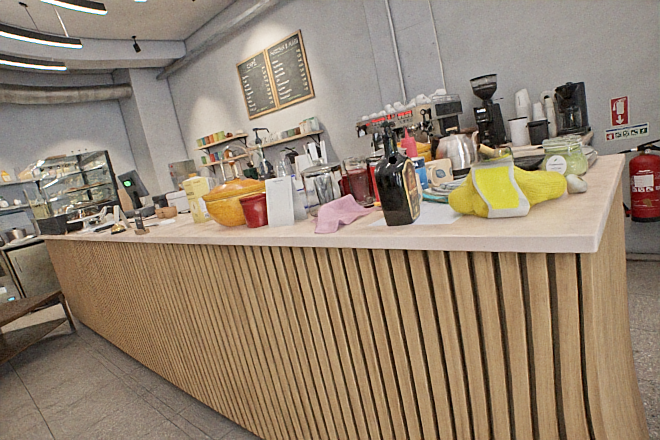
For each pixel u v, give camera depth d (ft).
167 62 17.514
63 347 10.467
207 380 5.707
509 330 2.258
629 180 8.097
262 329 4.146
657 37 7.335
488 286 2.270
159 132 19.072
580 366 2.031
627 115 7.802
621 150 8.038
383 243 2.551
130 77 17.970
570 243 1.794
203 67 17.085
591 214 2.003
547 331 2.102
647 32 7.382
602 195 2.310
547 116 8.266
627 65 7.610
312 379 3.816
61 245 10.236
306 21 12.631
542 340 2.136
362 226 2.942
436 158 4.254
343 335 3.282
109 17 13.158
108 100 19.182
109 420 6.523
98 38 14.654
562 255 1.940
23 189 16.398
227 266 4.248
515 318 2.212
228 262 4.208
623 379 3.029
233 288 4.303
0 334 11.312
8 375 9.538
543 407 2.241
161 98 19.165
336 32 12.001
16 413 7.650
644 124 7.683
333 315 3.290
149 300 6.331
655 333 5.720
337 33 11.988
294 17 12.907
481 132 9.285
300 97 13.747
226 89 16.444
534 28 8.443
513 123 8.132
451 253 2.369
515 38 8.774
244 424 5.290
